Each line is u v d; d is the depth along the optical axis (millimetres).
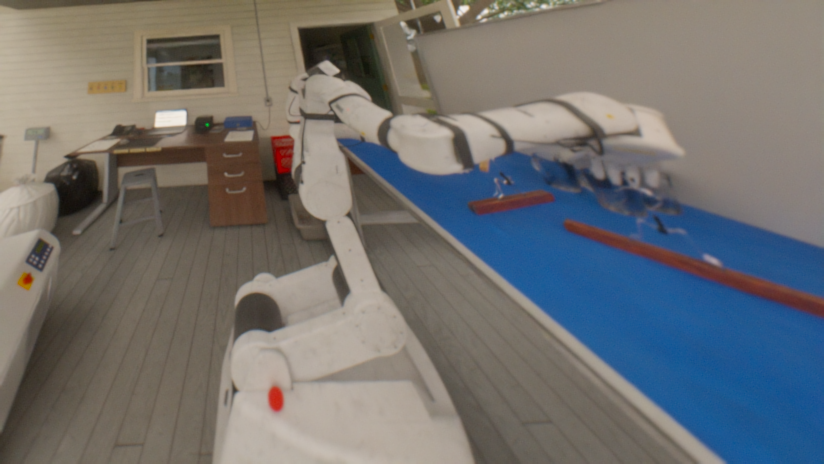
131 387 848
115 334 1025
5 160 2431
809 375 339
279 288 810
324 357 636
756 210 607
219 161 1767
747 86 600
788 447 281
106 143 1966
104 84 2591
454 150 388
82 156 2423
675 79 700
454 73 1460
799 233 561
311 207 727
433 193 848
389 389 593
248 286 827
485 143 381
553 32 966
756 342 379
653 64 735
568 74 935
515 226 663
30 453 712
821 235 539
